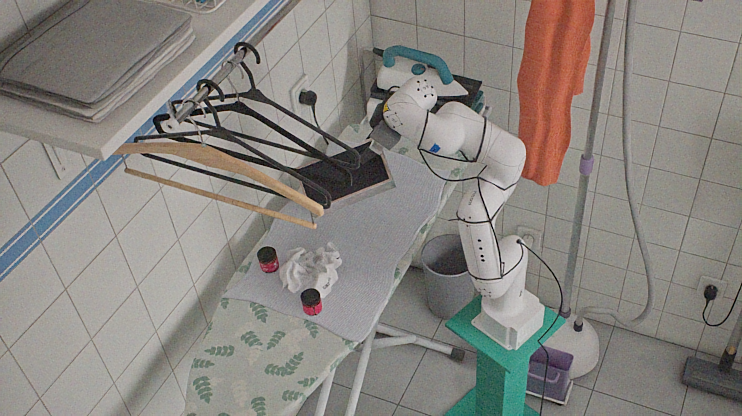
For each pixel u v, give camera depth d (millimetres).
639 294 2923
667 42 2231
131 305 1795
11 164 1390
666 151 2469
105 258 1674
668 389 2902
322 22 2252
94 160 1569
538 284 3079
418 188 2257
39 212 1476
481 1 2349
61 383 1654
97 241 1638
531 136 2292
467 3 2370
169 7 1459
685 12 2156
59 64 1264
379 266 2066
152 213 1776
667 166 2505
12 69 1256
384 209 2202
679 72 2278
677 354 3002
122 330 1790
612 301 2998
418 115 1669
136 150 1539
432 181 2272
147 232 1778
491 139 1692
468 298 3042
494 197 1725
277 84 2116
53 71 1252
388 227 2157
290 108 2212
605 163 2581
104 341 1743
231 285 2021
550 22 2034
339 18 2338
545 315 2124
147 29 1330
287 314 1963
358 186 1885
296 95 2200
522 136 2314
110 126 1242
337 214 2187
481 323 2096
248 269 2056
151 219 1779
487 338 2074
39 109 1266
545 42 2077
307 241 2121
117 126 1242
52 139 1232
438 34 2478
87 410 1753
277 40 2061
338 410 2833
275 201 2271
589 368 2861
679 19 2175
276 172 2233
